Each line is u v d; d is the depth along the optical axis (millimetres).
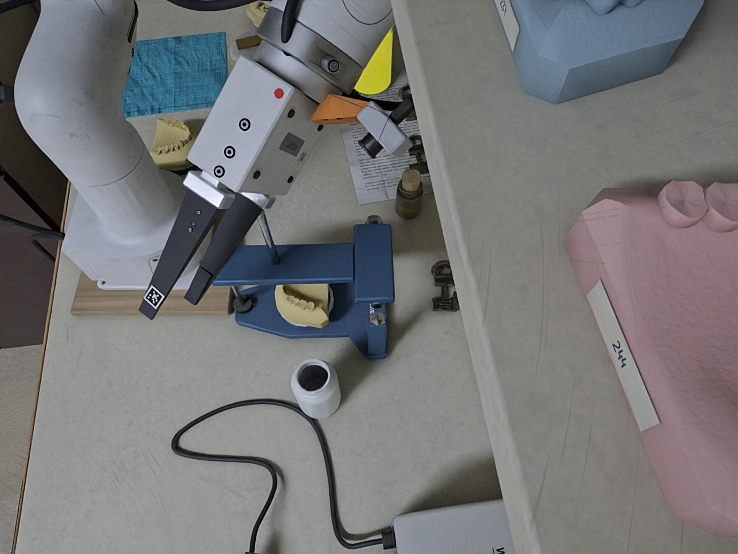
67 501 560
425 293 671
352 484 568
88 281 663
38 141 462
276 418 600
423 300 666
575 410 125
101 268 615
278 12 355
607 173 156
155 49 867
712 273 123
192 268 661
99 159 487
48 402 607
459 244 147
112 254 594
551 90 164
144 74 841
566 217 149
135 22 514
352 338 629
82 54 452
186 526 550
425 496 563
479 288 139
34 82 430
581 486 117
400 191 688
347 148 775
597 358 131
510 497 125
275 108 352
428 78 174
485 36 183
